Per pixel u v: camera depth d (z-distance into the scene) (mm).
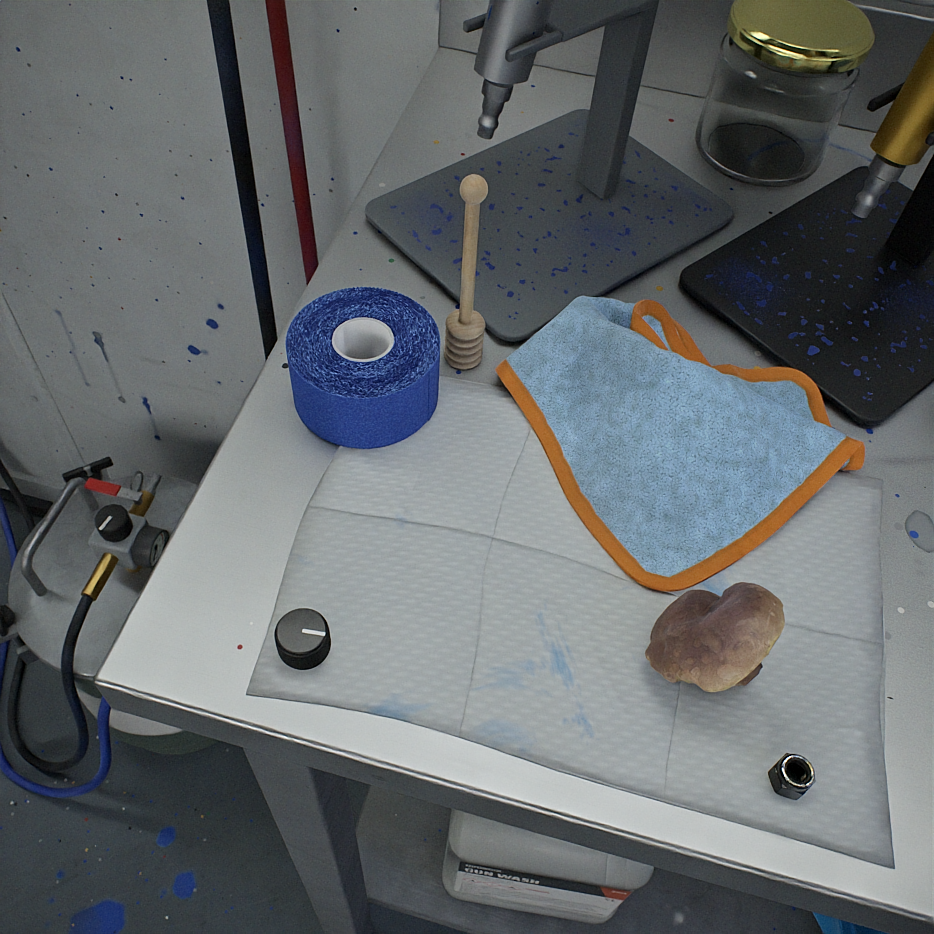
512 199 538
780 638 382
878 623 389
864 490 431
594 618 382
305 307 429
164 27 731
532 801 336
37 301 1065
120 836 1163
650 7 442
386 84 720
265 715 350
